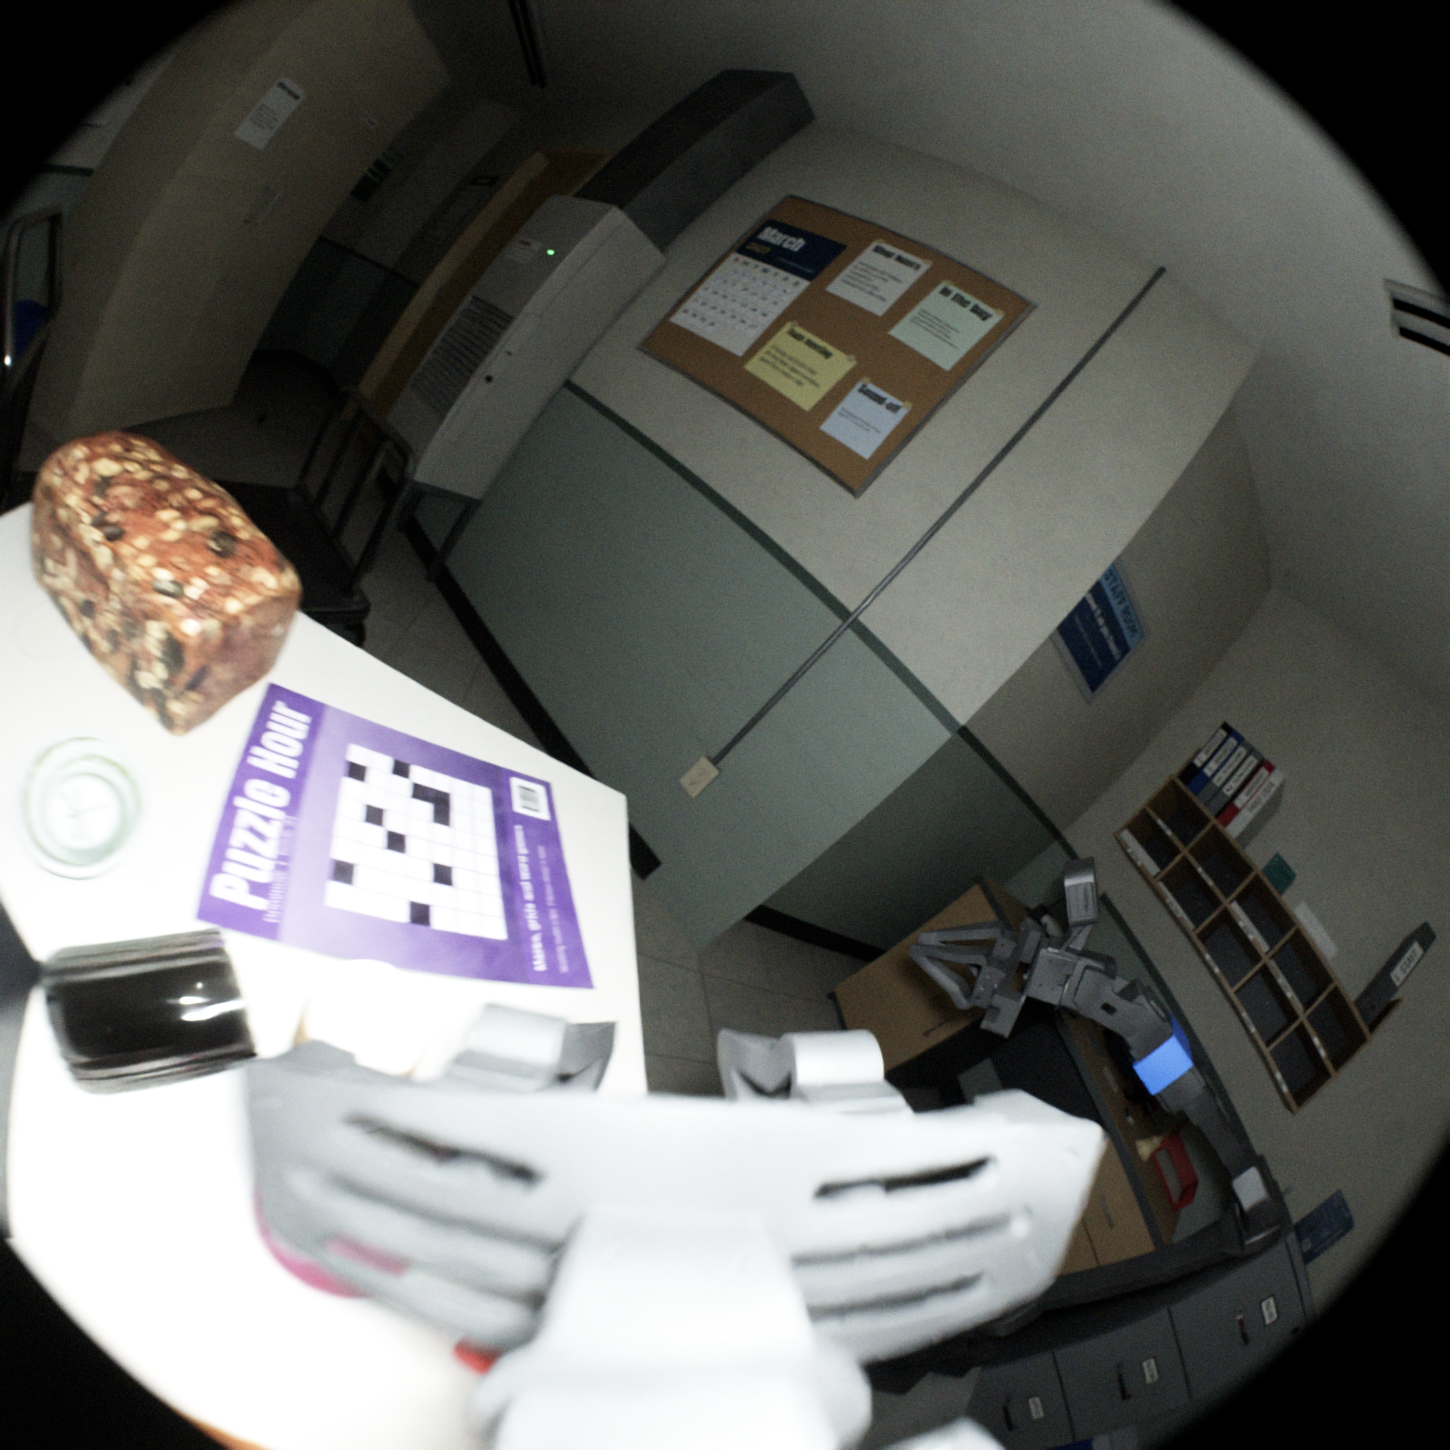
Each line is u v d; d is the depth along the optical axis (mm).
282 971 210
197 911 187
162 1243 56
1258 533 1216
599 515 1674
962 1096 1654
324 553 1196
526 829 428
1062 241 899
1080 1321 504
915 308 1149
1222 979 931
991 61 440
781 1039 108
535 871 400
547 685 1801
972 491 1149
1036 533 1098
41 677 158
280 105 477
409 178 2084
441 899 320
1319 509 825
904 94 770
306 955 228
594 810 519
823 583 1360
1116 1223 602
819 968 1927
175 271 754
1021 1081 1436
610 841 501
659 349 1530
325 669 387
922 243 1098
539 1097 58
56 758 144
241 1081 52
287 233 1167
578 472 1709
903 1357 246
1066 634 1354
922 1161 56
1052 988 342
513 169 1940
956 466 1174
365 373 2489
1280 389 679
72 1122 60
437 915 309
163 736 230
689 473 1519
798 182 1251
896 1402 205
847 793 1360
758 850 1480
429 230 2292
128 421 1053
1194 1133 844
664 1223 51
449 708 475
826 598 1359
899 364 1197
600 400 1659
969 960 369
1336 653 1025
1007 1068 1511
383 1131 185
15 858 103
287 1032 188
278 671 345
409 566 2032
